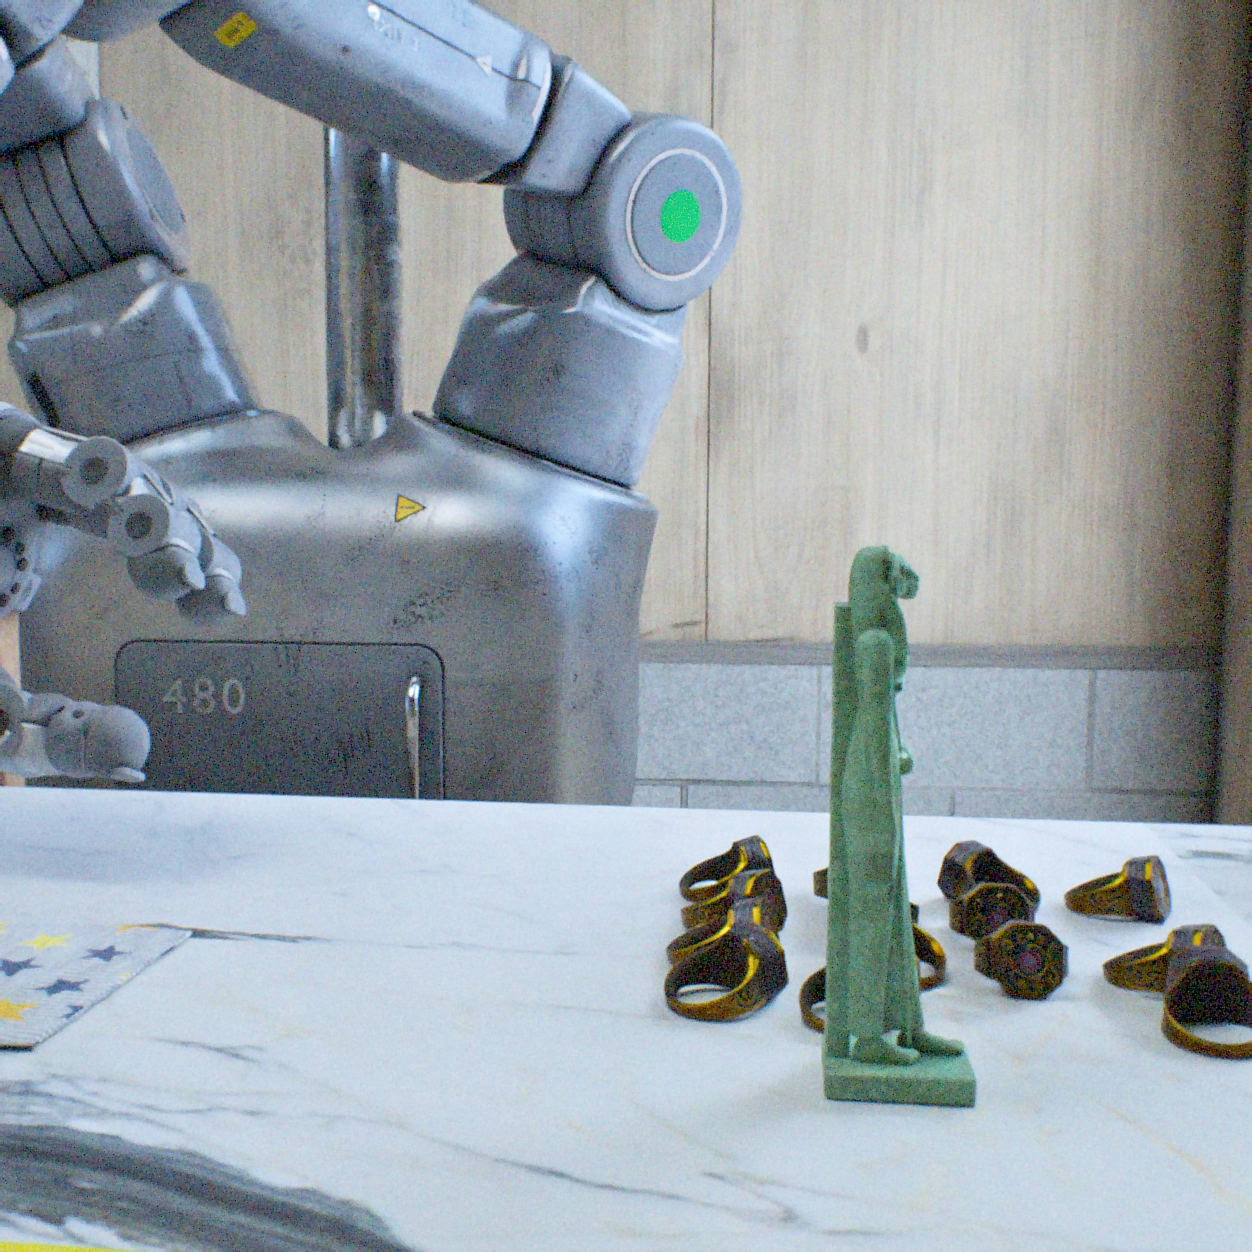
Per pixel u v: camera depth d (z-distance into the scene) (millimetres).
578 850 499
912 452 2107
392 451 838
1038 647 2120
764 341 2106
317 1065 315
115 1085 305
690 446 2130
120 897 440
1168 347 2064
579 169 812
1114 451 2085
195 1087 304
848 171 2072
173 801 571
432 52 737
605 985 366
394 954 389
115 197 862
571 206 835
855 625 294
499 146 776
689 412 2125
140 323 862
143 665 790
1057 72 2036
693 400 2123
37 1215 251
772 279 2096
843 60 2056
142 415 859
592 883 458
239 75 721
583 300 834
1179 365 2065
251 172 2137
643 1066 316
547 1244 242
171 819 541
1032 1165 271
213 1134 282
